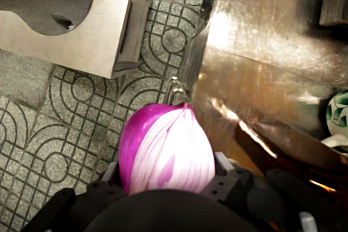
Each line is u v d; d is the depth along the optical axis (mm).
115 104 1216
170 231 53
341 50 367
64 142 1218
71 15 628
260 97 372
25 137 1263
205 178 155
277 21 395
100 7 673
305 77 368
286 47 383
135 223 58
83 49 652
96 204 123
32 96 1311
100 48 643
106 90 1242
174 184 159
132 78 1232
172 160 167
